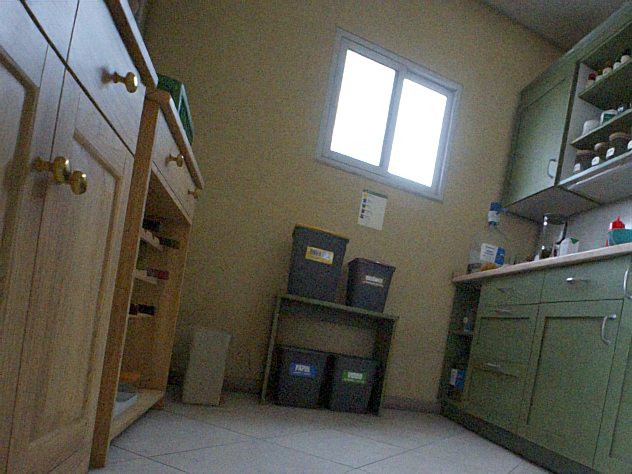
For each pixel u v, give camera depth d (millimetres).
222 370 1922
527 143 2733
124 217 934
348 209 2538
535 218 2991
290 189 2397
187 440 1364
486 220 2916
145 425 1442
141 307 1370
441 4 2639
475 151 2832
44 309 646
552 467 1817
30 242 578
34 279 604
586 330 1676
